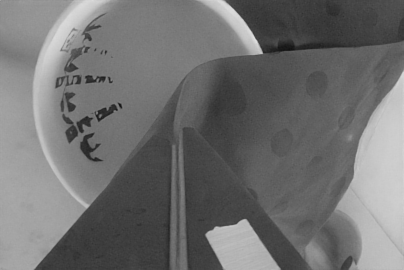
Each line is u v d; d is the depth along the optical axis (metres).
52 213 0.179
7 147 0.164
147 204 0.087
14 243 0.174
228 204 0.095
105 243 0.074
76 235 0.074
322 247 0.271
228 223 0.088
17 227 0.173
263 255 0.080
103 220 0.079
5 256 0.173
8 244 0.173
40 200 0.175
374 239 0.306
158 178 0.098
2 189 0.166
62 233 0.184
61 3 0.162
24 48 0.159
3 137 0.162
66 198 0.181
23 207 0.172
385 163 0.297
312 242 0.260
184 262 0.075
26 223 0.175
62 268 0.066
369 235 0.301
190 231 0.084
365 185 0.290
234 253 0.079
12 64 0.158
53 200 0.178
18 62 0.159
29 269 0.180
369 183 0.292
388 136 0.291
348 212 0.282
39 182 0.173
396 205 0.317
